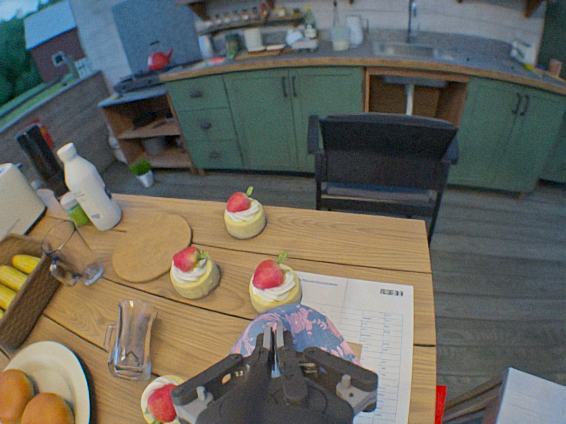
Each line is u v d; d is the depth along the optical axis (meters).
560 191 1.585
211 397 0.143
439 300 1.208
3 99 26.668
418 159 0.949
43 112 1.860
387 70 1.316
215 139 1.930
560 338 0.882
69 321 0.405
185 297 0.421
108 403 0.300
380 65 1.272
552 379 0.766
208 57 1.832
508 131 1.280
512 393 0.249
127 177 2.482
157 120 2.303
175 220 0.555
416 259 0.422
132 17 1.896
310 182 2.017
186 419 0.132
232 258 0.476
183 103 1.771
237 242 0.502
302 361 0.173
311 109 1.594
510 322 1.032
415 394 0.276
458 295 1.204
